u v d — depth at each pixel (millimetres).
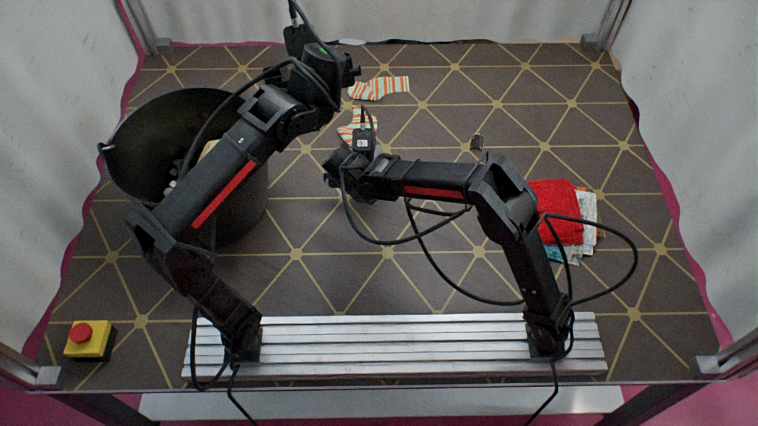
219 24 1600
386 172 917
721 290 1123
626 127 1455
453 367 1039
